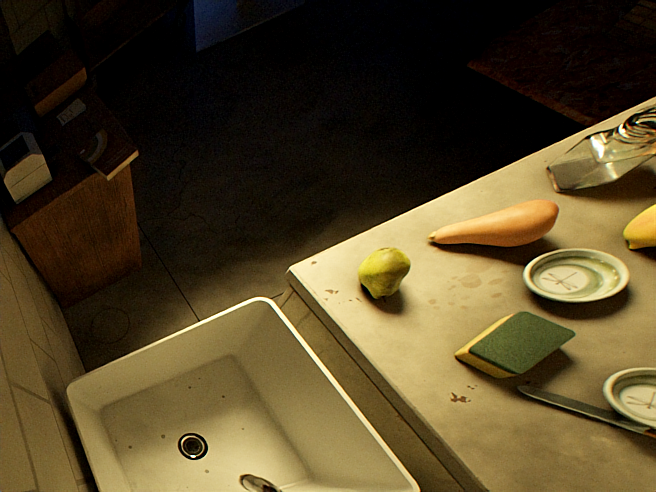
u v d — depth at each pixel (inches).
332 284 22.47
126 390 38.69
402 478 19.54
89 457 28.28
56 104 51.14
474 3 54.29
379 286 20.13
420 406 18.73
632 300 16.37
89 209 49.39
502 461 16.77
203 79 75.39
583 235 17.78
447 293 19.62
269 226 58.92
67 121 49.01
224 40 75.91
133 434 38.69
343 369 23.27
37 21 86.84
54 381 35.39
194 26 81.50
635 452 15.05
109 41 83.69
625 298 16.49
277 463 31.64
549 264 17.77
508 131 47.39
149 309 64.85
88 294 71.28
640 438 15.10
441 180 49.32
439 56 54.37
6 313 28.84
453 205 20.72
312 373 23.81
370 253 21.99
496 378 17.70
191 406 36.67
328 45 63.87
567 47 40.54
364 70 59.30
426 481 20.35
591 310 16.88
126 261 64.34
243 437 33.54
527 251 18.59
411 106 54.10
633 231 16.37
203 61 76.94
